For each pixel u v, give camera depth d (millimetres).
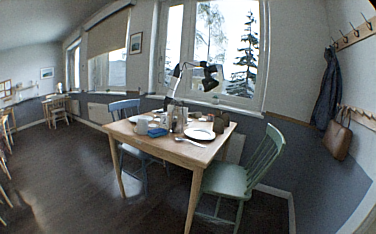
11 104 2093
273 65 991
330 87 620
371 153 220
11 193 807
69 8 1293
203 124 1099
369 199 160
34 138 2194
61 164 1576
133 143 868
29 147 1820
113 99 2268
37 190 1039
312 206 705
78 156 1825
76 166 1600
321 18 482
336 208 410
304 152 1061
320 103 716
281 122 1125
